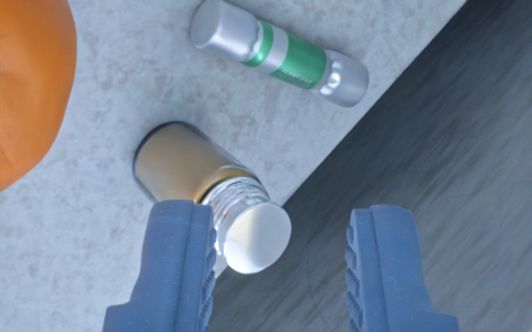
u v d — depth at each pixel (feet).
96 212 0.890
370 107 1.008
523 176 0.943
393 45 0.989
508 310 0.869
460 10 1.122
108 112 0.859
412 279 0.542
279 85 0.939
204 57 0.887
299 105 0.959
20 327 0.894
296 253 1.049
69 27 0.673
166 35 0.860
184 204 0.604
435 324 0.503
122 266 0.926
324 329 0.971
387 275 0.543
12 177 0.669
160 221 0.588
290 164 0.980
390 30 0.980
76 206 0.878
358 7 0.950
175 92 0.885
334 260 1.015
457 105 1.042
